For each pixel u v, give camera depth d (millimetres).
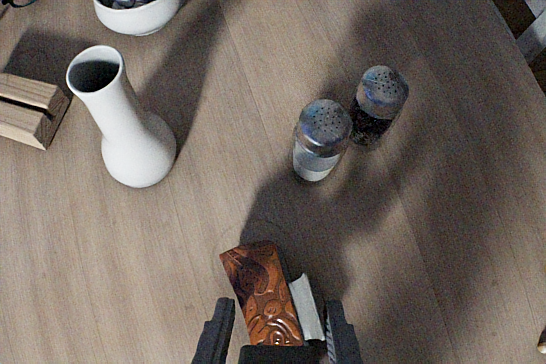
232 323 272
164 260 330
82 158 353
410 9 415
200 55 387
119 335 311
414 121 374
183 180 350
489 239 343
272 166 356
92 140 358
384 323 320
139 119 284
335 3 412
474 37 409
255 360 162
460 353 313
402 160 362
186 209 343
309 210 346
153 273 327
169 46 389
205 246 334
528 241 343
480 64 398
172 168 353
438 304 325
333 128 280
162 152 323
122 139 287
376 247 338
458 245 340
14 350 300
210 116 368
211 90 376
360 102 307
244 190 349
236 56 387
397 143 366
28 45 390
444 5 421
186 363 307
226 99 373
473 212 350
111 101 243
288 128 367
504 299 327
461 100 383
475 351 313
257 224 341
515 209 352
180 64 383
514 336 317
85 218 337
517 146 371
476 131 374
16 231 331
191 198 346
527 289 330
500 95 388
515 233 345
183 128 364
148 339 311
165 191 347
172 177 350
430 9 417
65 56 385
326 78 383
